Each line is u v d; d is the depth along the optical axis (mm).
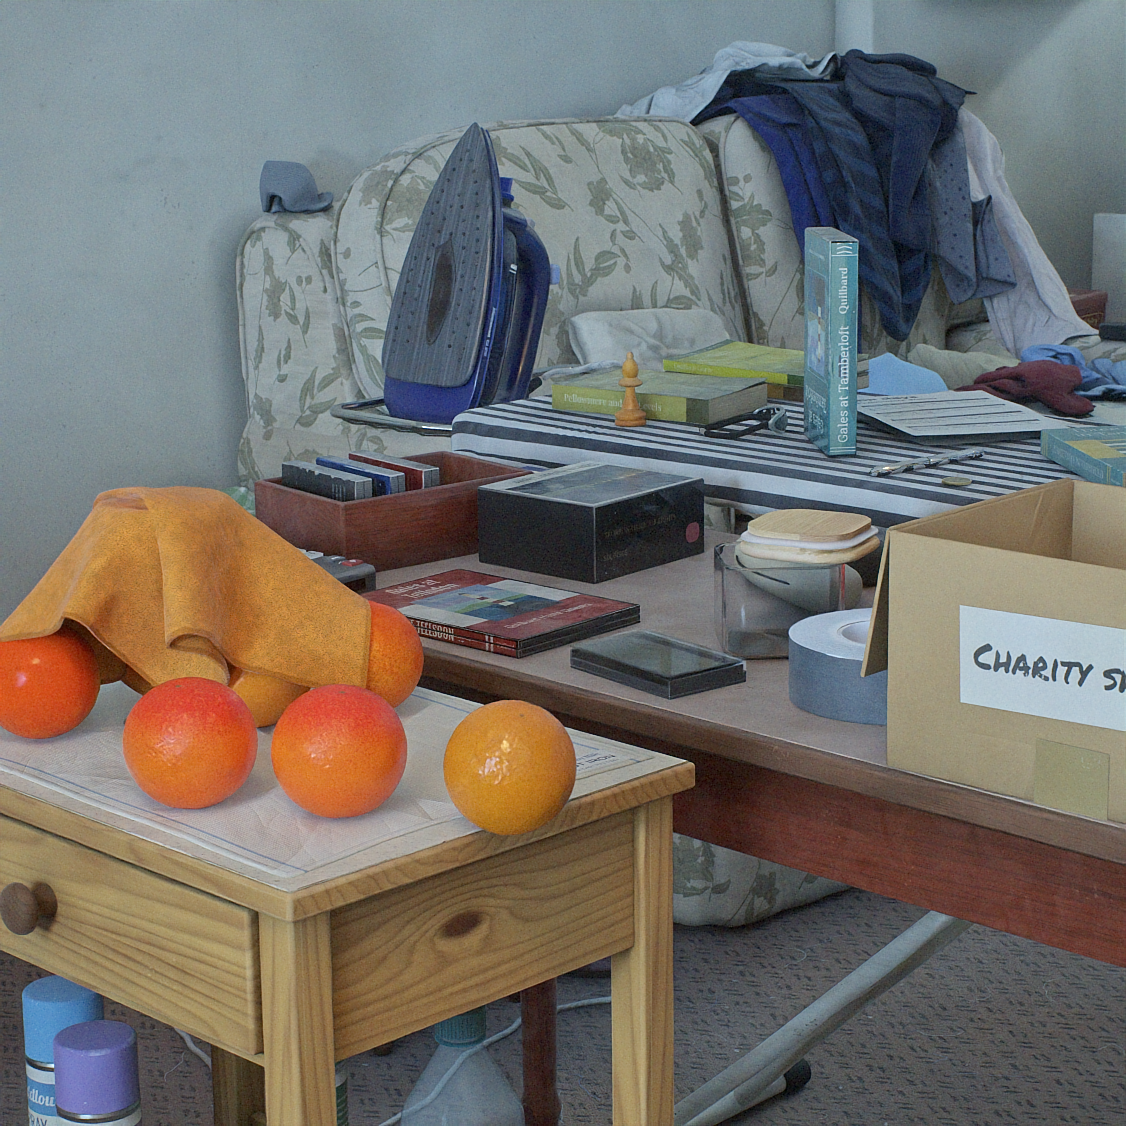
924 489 2217
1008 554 1590
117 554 1707
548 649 1961
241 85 3798
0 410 3597
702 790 1841
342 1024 1540
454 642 1980
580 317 3657
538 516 2182
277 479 2278
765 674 1890
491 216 2678
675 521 2223
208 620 1692
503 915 1621
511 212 2728
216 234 3807
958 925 2544
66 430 3677
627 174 3828
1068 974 3241
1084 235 5177
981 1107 2884
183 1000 1568
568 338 3693
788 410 2599
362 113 3962
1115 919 1614
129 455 3758
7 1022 3143
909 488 2225
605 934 1689
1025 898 1660
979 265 4232
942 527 1683
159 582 1727
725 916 3362
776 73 4185
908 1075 2966
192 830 1576
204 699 1590
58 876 1641
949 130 4230
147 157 3703
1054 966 3269
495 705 1555
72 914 1637
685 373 2733
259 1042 1530
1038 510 1761
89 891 1620
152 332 3754
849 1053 3025
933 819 1701
